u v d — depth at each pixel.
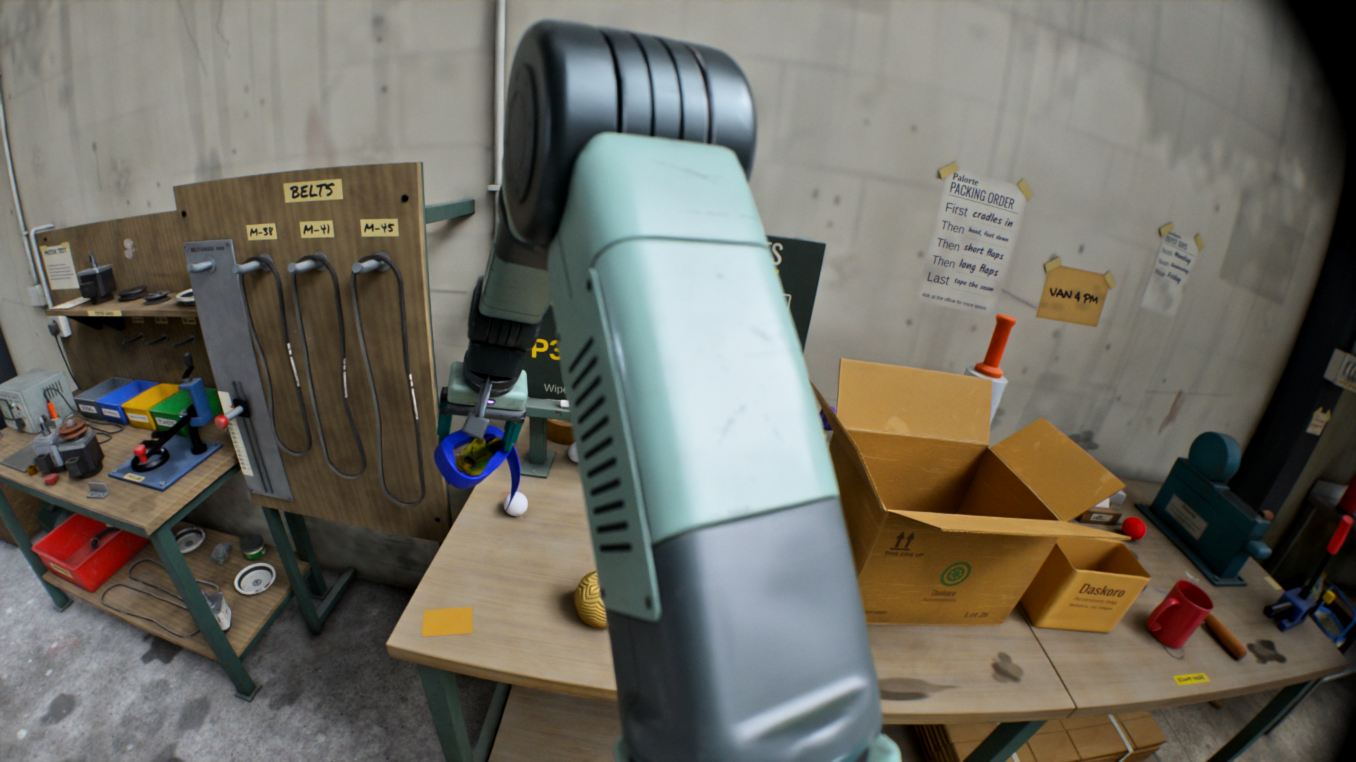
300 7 0.876
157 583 1.379
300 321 0.889
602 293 0.160
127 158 1.102
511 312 0.450
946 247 0.908
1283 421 0.760
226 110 1.011
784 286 0.765
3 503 1.163
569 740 1.057
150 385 1.362
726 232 0.169
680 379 0.148
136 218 1.105
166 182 1.124
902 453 0.767
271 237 0.847
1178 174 0.680
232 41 0.924
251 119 1.017
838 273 0.987
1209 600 0.508
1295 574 1.010
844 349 1.061
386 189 0.776
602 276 0.159
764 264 0.170
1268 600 0.571
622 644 0.172
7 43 0.936
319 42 0.913
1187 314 0.808
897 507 0.817
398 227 0.805
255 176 0.794
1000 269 0.899
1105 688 0.508
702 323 0.156
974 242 0.888
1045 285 0.887
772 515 0.146
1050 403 1.007
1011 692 0.535
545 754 1.023
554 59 0.157
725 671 0.129
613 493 0.165
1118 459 1.024
